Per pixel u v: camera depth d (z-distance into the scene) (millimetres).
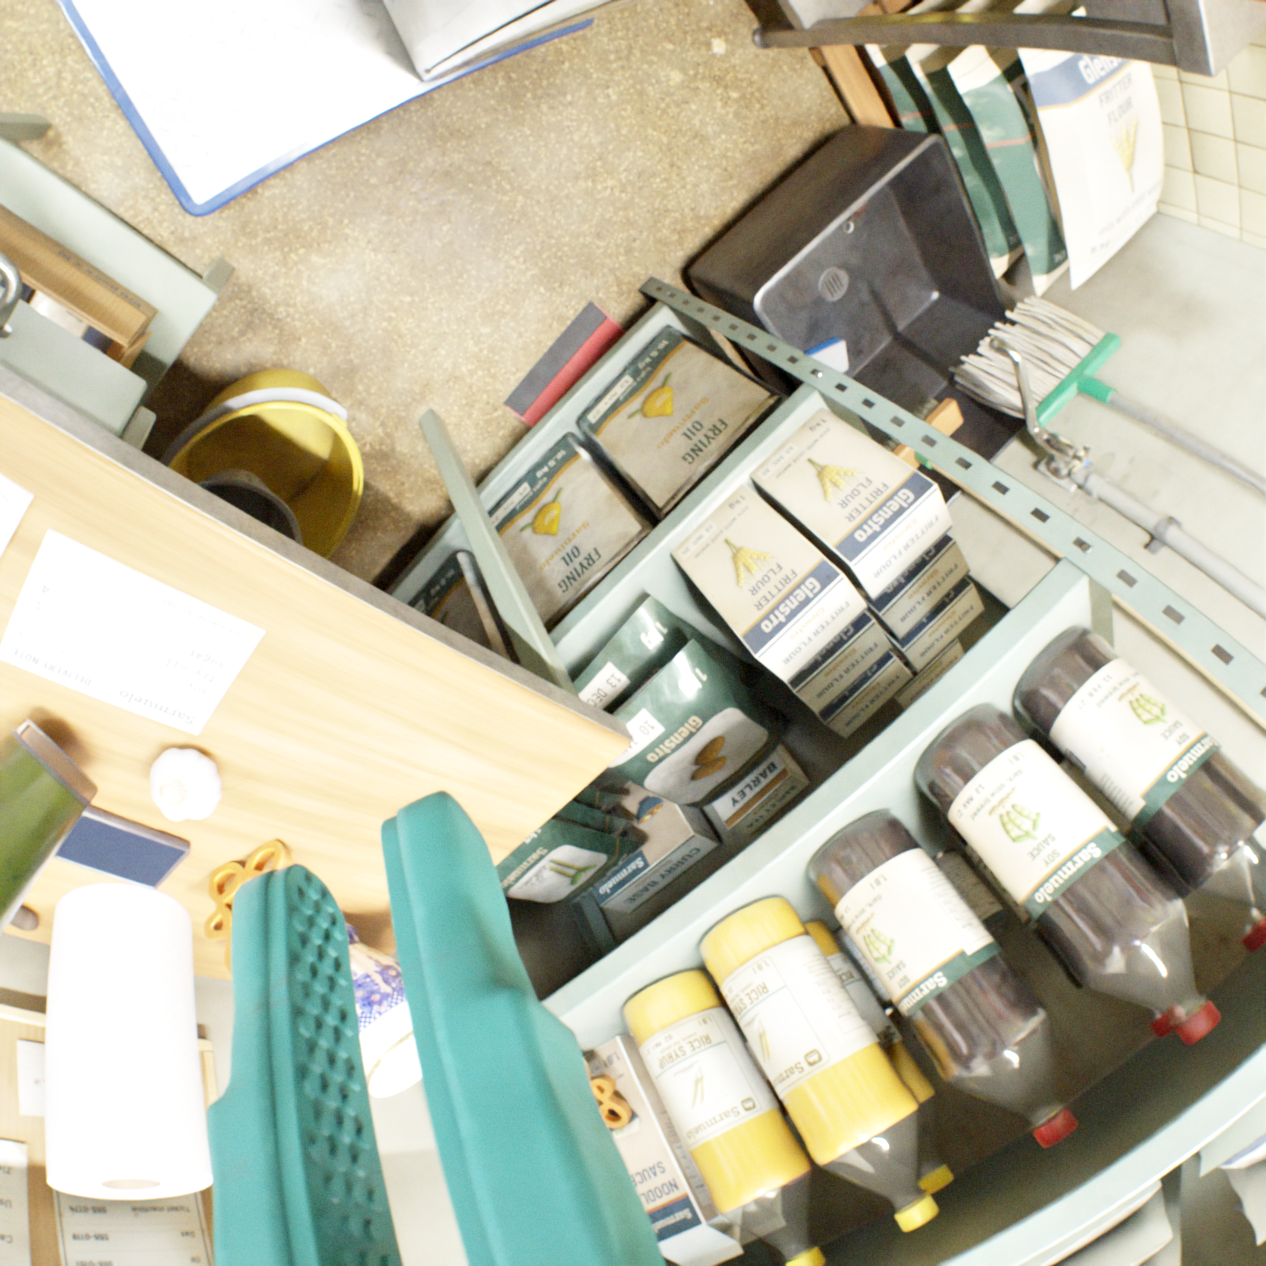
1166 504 882
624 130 963
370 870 567
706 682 791
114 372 354
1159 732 456
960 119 918
